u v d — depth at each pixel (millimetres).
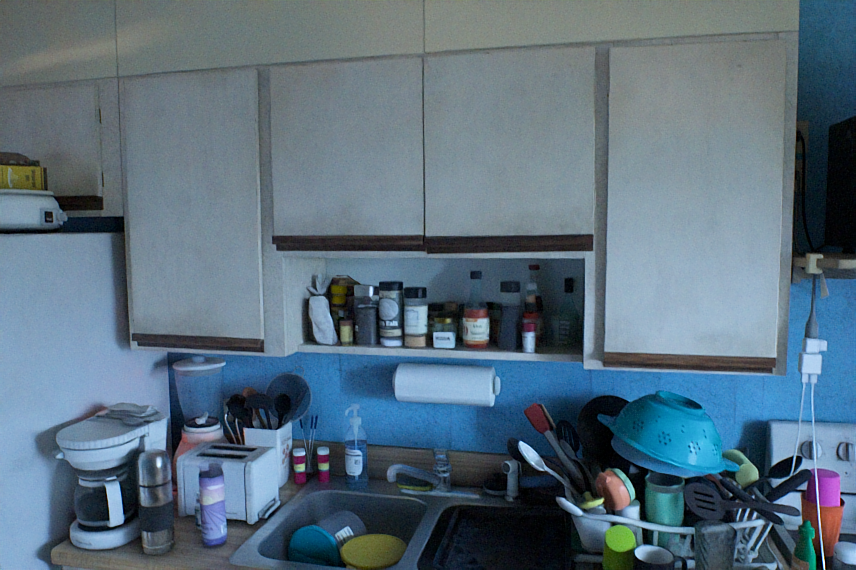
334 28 1594
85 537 1526
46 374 1594
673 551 1431
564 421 1766
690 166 1424
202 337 1723
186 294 1733
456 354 1682
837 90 1627
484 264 1865
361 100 1578
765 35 1382
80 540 1530
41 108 1787
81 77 1769
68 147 1778
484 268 1866
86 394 1730
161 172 1717
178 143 1698
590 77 1454
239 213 1673
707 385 1765
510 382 1888
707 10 1402
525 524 1670
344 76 1582
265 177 1673
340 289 1866
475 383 1787
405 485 1859
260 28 1638
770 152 1384
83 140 1765
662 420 1495
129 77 1737
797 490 1646
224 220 1685
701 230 1431
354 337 1838
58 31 1772
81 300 1710
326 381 2018
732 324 1434
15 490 1502
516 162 1508
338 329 1842
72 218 2175
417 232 1577
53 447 1617
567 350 1673
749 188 1400
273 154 1642
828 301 1677
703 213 1426
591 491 1613
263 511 1719
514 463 1801
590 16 1458
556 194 1494
